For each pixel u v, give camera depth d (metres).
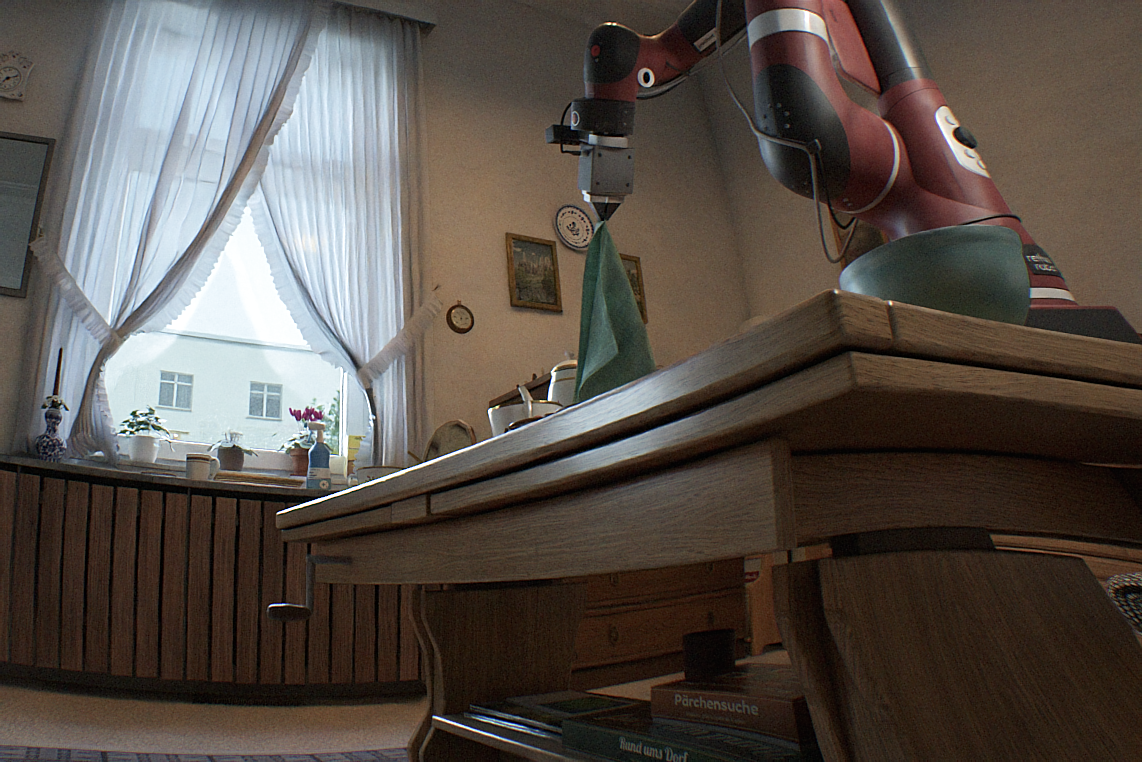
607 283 1.183
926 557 0.519
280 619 1.040
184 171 2.926
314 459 2.584
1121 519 0.625
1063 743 0.487
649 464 0.510
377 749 1.530
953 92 2.658
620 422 0.505
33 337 2.526
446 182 3.413
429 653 1.189
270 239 3.017
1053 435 0.497
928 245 0.514
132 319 2.656
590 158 1.188
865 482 0.533
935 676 0.474
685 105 4.242
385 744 1.612
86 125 2.871
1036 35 2.422
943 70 2.707
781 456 0.418
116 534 2.172
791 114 0.755
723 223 3.965
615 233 3.641
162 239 2.816
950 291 0.499
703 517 0.466
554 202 3.580
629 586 2.442
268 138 3.092
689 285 3.690
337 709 2.126
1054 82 2.353
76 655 1.978
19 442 2.386
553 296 3.352
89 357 2.554
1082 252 2.218
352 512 1.027
